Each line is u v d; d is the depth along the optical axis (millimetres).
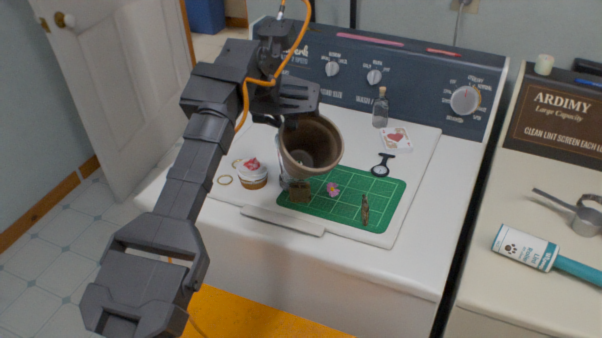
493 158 1073
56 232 2123
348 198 912
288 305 1018
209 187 486
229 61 524
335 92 1166
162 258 1089
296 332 890
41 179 2140
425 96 1091
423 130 1097
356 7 1143
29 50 1883
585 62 1055
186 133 494
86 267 1974
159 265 429
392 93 1116
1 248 2009
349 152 1029
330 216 874
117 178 2183
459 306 786
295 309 1019
